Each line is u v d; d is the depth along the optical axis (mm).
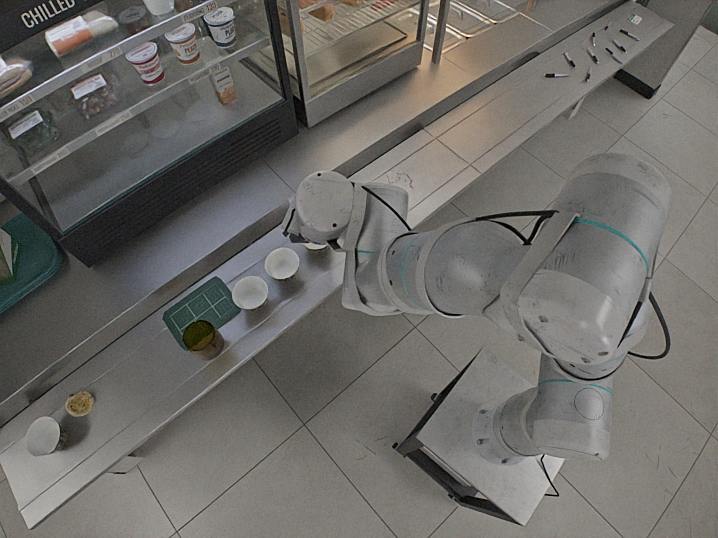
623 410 1696
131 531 1457
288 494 1544
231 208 1092
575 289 290
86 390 908
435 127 1319
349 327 1876
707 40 3150
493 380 1013
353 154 1185
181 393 912
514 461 906
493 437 855
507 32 1507
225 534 1469
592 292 287
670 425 1660
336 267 1071
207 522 1487
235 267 1068
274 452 1618
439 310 475
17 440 843
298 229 751
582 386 592
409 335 1860
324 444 1636
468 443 942
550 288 297
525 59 1540
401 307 541
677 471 1567
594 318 281
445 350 1828
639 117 2594
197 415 1680
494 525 1493
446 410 979
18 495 789
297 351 1821
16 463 821
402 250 506
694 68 2919
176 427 1654
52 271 969
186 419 1671
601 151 2427
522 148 2422
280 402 1714
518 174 2320
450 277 405
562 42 1580
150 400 902
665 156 2427
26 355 889
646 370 1780
